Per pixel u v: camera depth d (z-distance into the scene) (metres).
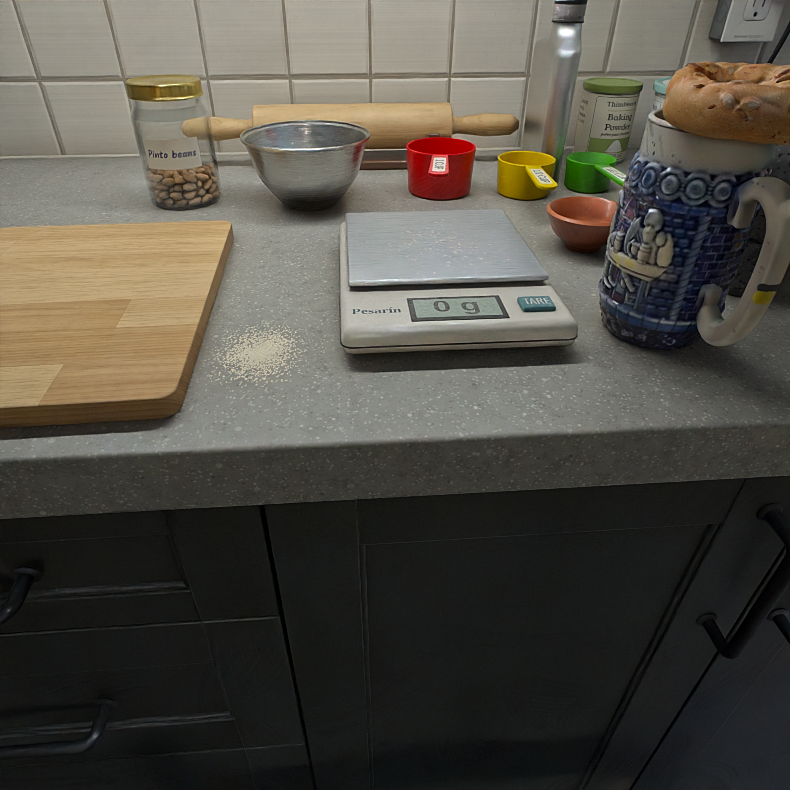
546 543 0.438
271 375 0.383
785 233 0.304
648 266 0.371
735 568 0.465
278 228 0.601
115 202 0.667
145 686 0.516
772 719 0.662
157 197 0.649
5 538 0.381
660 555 0.458
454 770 0.679
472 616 0.489
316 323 0.439
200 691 0.528
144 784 0.637
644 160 0.358
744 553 0.454
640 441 0.344
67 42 0.744
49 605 0.426
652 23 0.781
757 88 0.284
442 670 0.539
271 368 0.389
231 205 0.659
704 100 0.298
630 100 0.751
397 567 0.442
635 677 0.570
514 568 0.454
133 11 0.730
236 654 0.484
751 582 0.479
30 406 0.330
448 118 0.750
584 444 0.342
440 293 0.423
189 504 0.347
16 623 0.436
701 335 0.372
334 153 0.581
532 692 0.579
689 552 0.459
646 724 0.628
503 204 0.664
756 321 0.336
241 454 0.326
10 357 0.370
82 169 0.777
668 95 0.322
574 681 0.572
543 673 0.557
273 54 0.769
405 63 0.787
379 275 0.430
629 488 0.398
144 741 0.564
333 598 0.447
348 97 0.806
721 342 0.356
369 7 0.746
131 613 0.440
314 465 0.335
